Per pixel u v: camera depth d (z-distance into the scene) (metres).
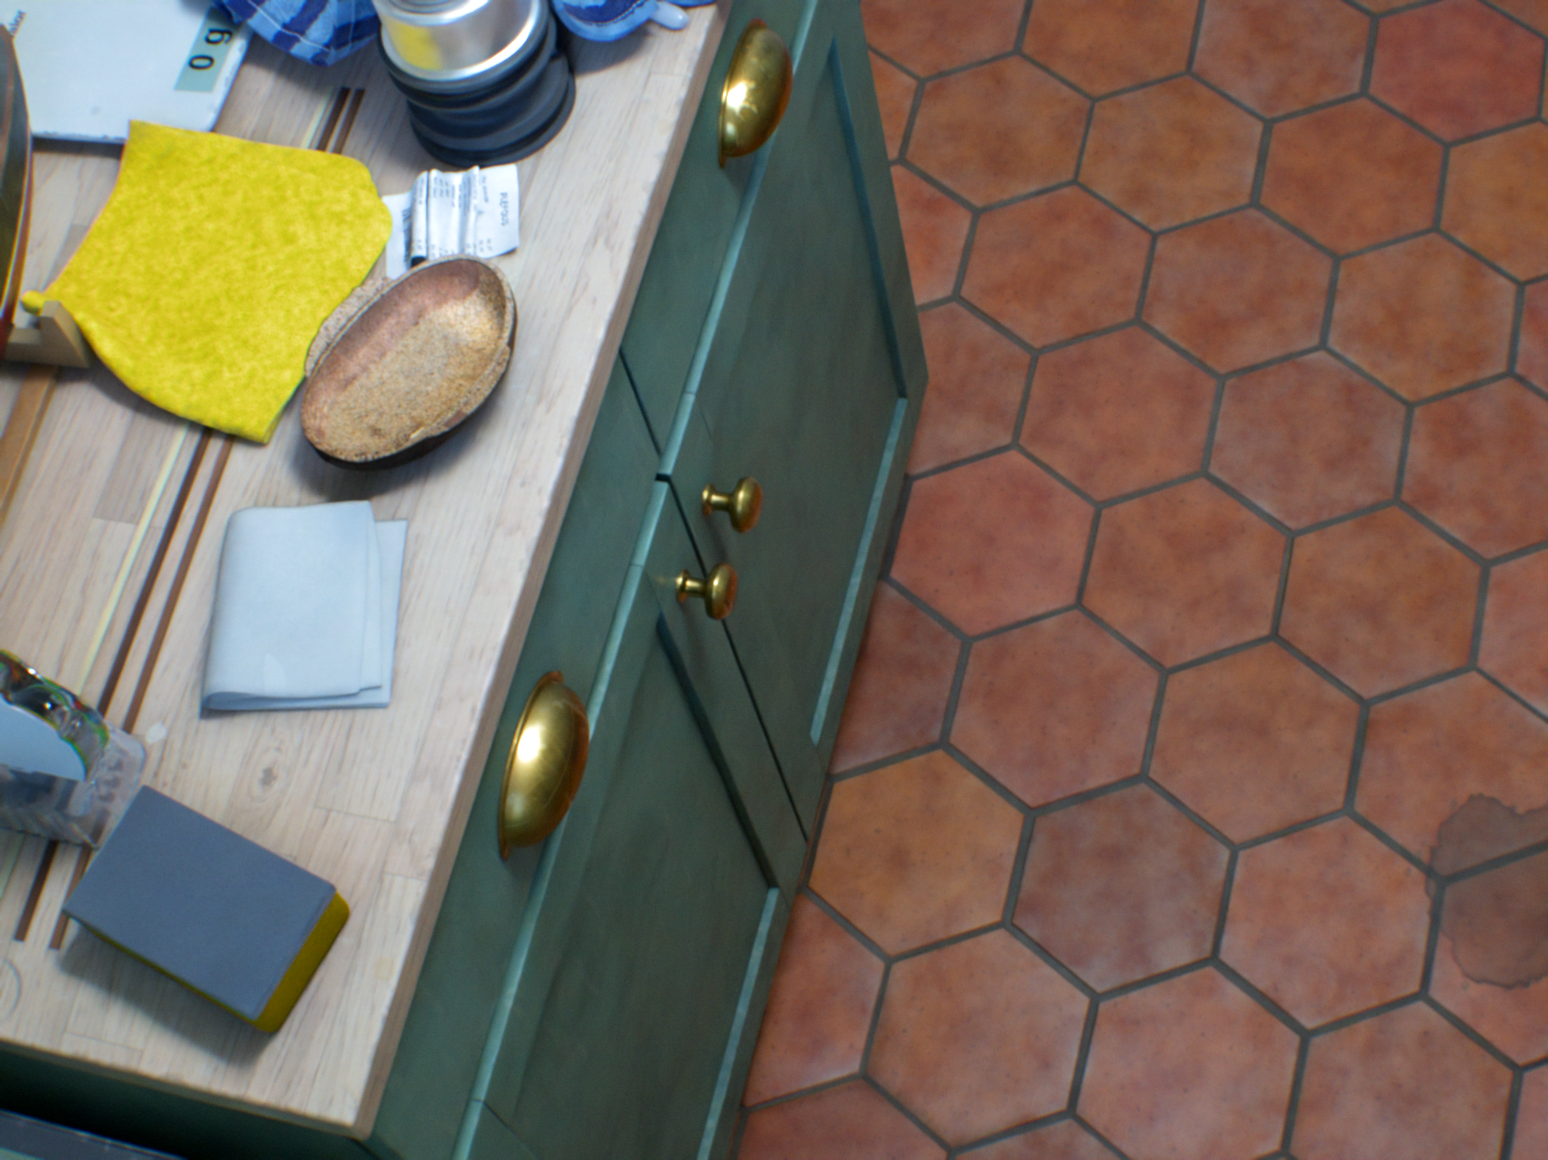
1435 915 1.917
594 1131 1.507
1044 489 2.136
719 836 1.692
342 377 1.237
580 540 1.288
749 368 1.583
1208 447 2.135
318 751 1.159
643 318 1.332
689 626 1.512
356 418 1.234
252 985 1.071
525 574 1.187
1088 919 1.956
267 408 1.239
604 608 1.345
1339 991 1.898
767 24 1.471
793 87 1.550
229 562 1.190
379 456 1.191
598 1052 1.490
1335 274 2.197
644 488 1.381
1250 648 2.042
